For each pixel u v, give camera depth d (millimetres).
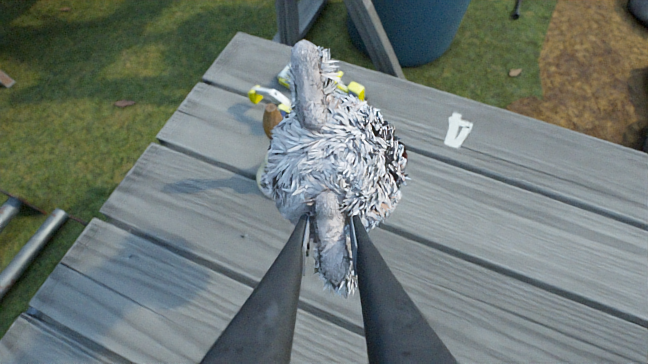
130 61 1409
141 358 411
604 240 484
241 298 446
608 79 1369
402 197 516
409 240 485
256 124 580
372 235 488
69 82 1353
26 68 1391
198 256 477
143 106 1293
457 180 530
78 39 1475
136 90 1332
